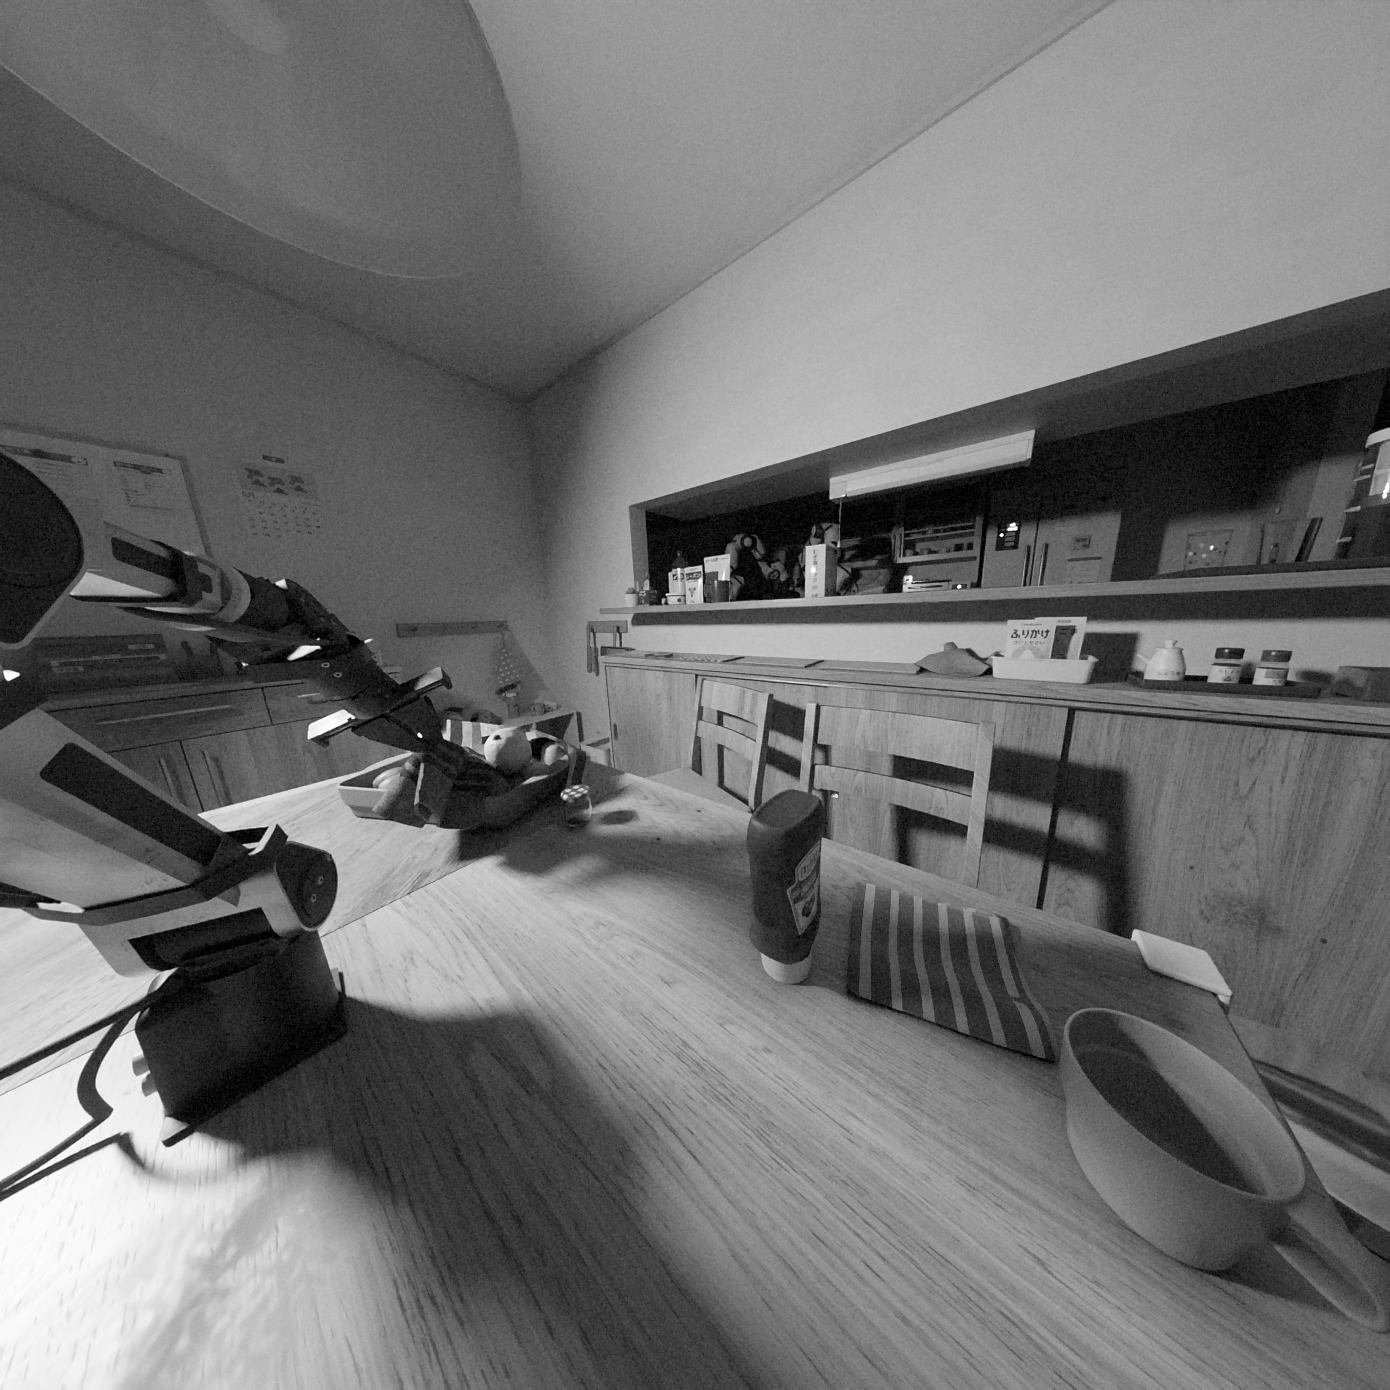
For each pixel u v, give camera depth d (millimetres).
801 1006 323
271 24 278
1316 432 1925
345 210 413
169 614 258
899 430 1248
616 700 1931
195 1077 264
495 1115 258
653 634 2067
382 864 530
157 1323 184
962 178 1041
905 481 1522
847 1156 234
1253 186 789
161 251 1340
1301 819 745
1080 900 974
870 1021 310
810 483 1742
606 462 2042
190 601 254
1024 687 932
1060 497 2340
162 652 1364
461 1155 239
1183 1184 178
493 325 1755
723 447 1616
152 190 1175
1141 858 892
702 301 1553
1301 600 845
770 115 1043
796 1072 277
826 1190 220
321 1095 272
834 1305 184
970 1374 166
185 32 314
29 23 276
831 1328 178
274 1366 173
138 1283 196
